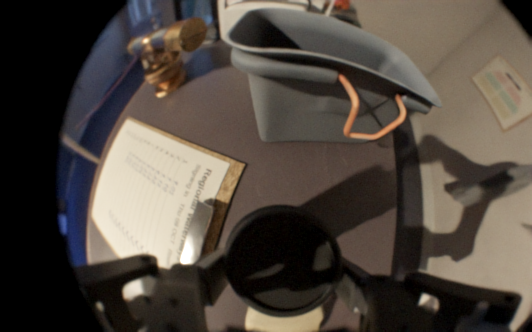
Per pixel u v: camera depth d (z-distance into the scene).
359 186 0.211
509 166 0.482
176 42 0.069
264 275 0.057
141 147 0.118
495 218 0.577
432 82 1.464
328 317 0.144
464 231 0.885
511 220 0.399
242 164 0.167
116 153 0.091
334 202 0.193
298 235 0.066
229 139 0.174
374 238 0.195
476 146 0.875
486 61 0.460
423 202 1.513
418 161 1.691
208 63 0.196
